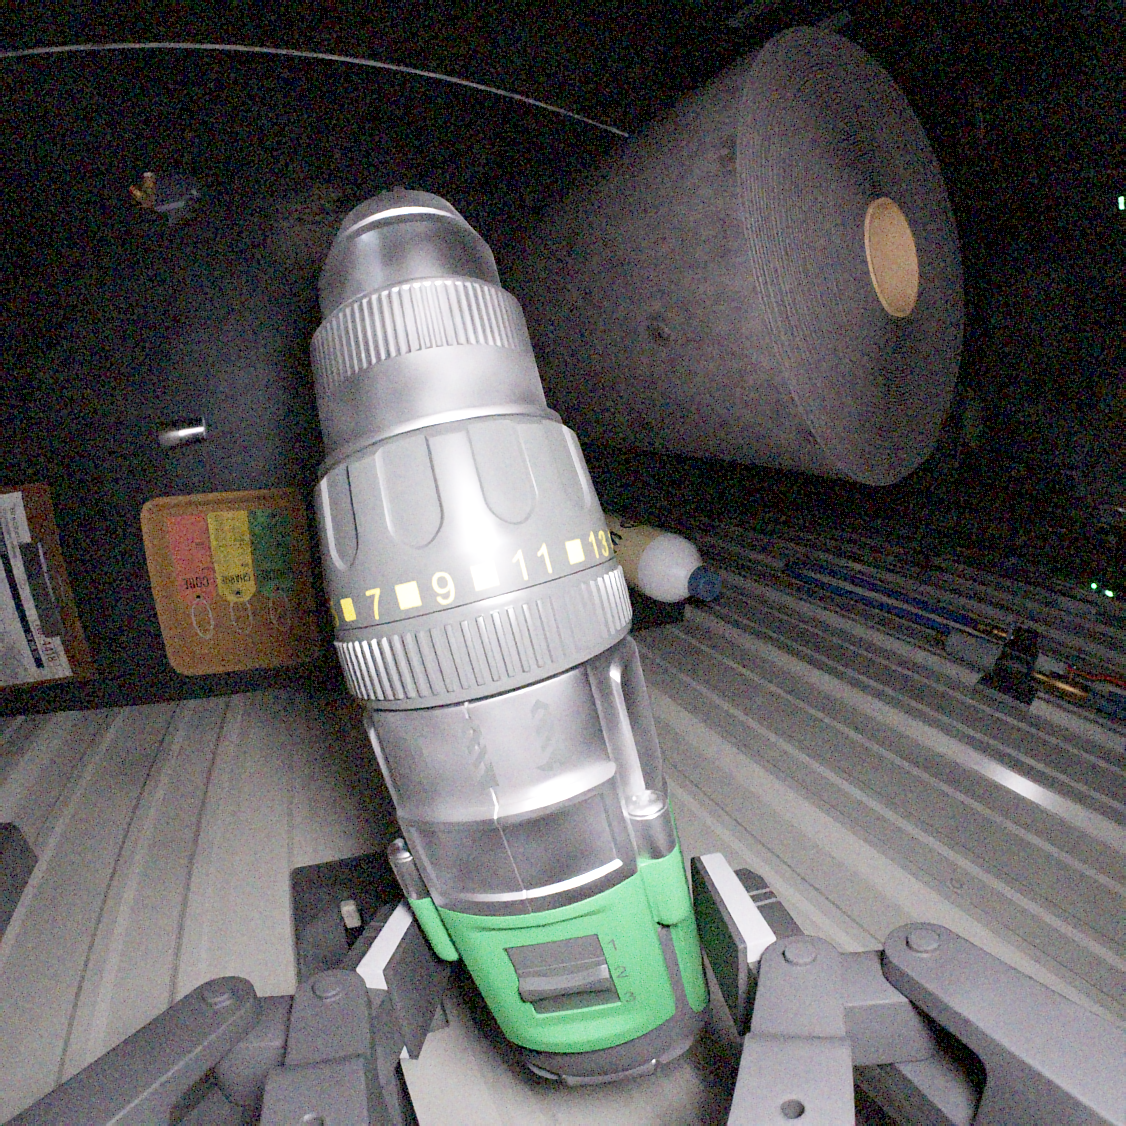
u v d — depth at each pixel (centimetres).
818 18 85.9
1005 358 326.7
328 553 6.9
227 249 34.9
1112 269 218.9
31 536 31.5
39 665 33.9
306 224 37.9
